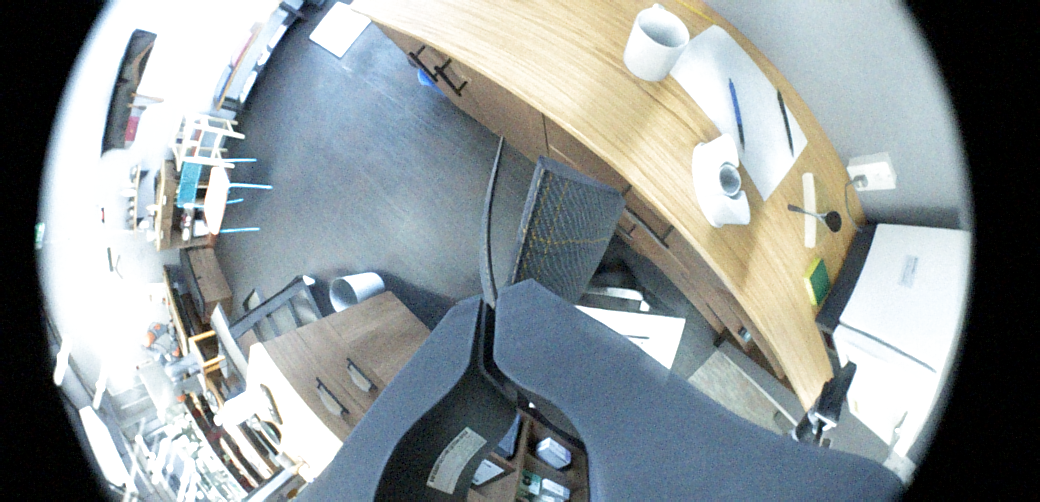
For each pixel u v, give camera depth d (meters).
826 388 0.157
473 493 0.648
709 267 0.418
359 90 1.351
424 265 1.358
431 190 1.313
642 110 0.339
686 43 0.229
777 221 0.304
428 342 0.053
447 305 1.355
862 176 0.180
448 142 1.273
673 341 0.712
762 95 0.282
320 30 1.383
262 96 1.579
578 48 0.346
